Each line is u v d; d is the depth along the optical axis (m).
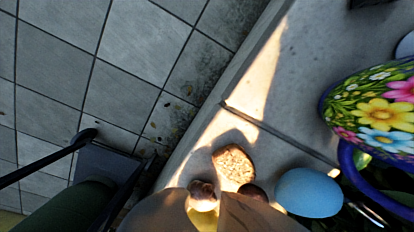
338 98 0.090
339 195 0.105
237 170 0.132
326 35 0.098
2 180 0.324
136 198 0.964
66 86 0.587
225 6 0.498
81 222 0.475
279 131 0.137
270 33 0.099
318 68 0.109
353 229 0.244
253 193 0.142
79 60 0.545
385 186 0.226
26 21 0.469
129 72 0.584
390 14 0.093
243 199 0.069
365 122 0.071
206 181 0.158
